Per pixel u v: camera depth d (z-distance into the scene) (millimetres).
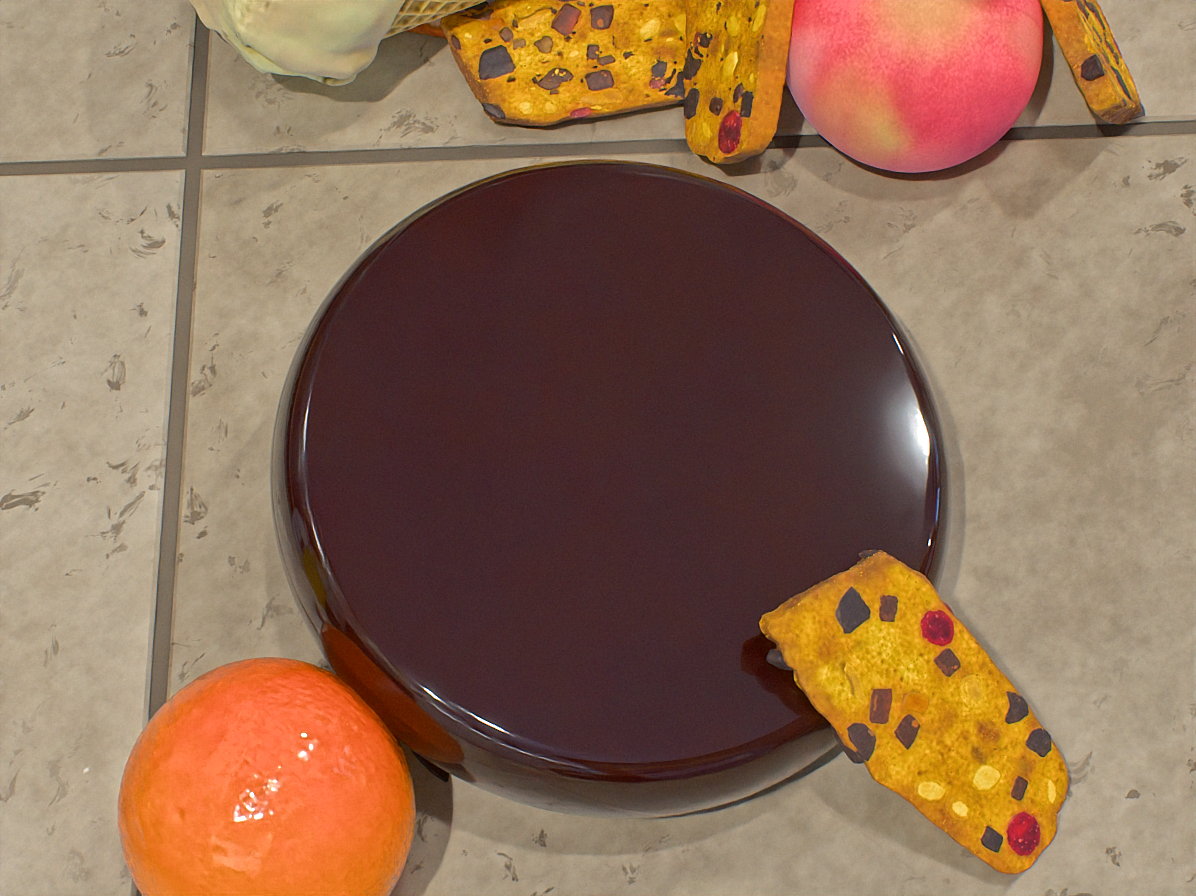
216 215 776
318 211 775
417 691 641
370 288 681
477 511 661
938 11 716
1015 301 749
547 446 670
